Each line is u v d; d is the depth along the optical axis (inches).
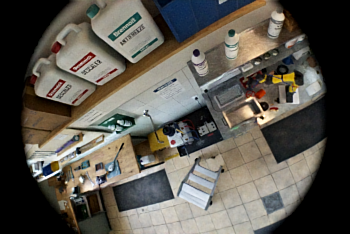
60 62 17.78
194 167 83.27
